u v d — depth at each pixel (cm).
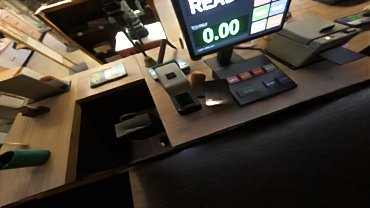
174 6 29.6
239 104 42.1
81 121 56.5
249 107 42.2
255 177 98.4
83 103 63.7
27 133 52.8
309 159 99.1
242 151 110.6
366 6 63.5
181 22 32.4
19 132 53.9
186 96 36.1
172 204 97.5
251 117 40.1
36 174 41.4
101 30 148.4
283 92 43.3
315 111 119.8
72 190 61.9
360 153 95.9
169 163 115.2
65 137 48.1
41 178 40.3
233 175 101.6
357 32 37.0
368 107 113.8
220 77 45.9
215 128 40.0
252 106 42.2
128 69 67.3
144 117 69.0
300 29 42.1
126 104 78.2
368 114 110.5
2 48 267.1
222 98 33.4
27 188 39.2
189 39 36.3
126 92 66.9
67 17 127.7
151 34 93.7
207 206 93.3
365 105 115.2
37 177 40.7
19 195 38.4
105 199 74.4
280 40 47.5
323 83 42.7
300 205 85.3
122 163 65.5
